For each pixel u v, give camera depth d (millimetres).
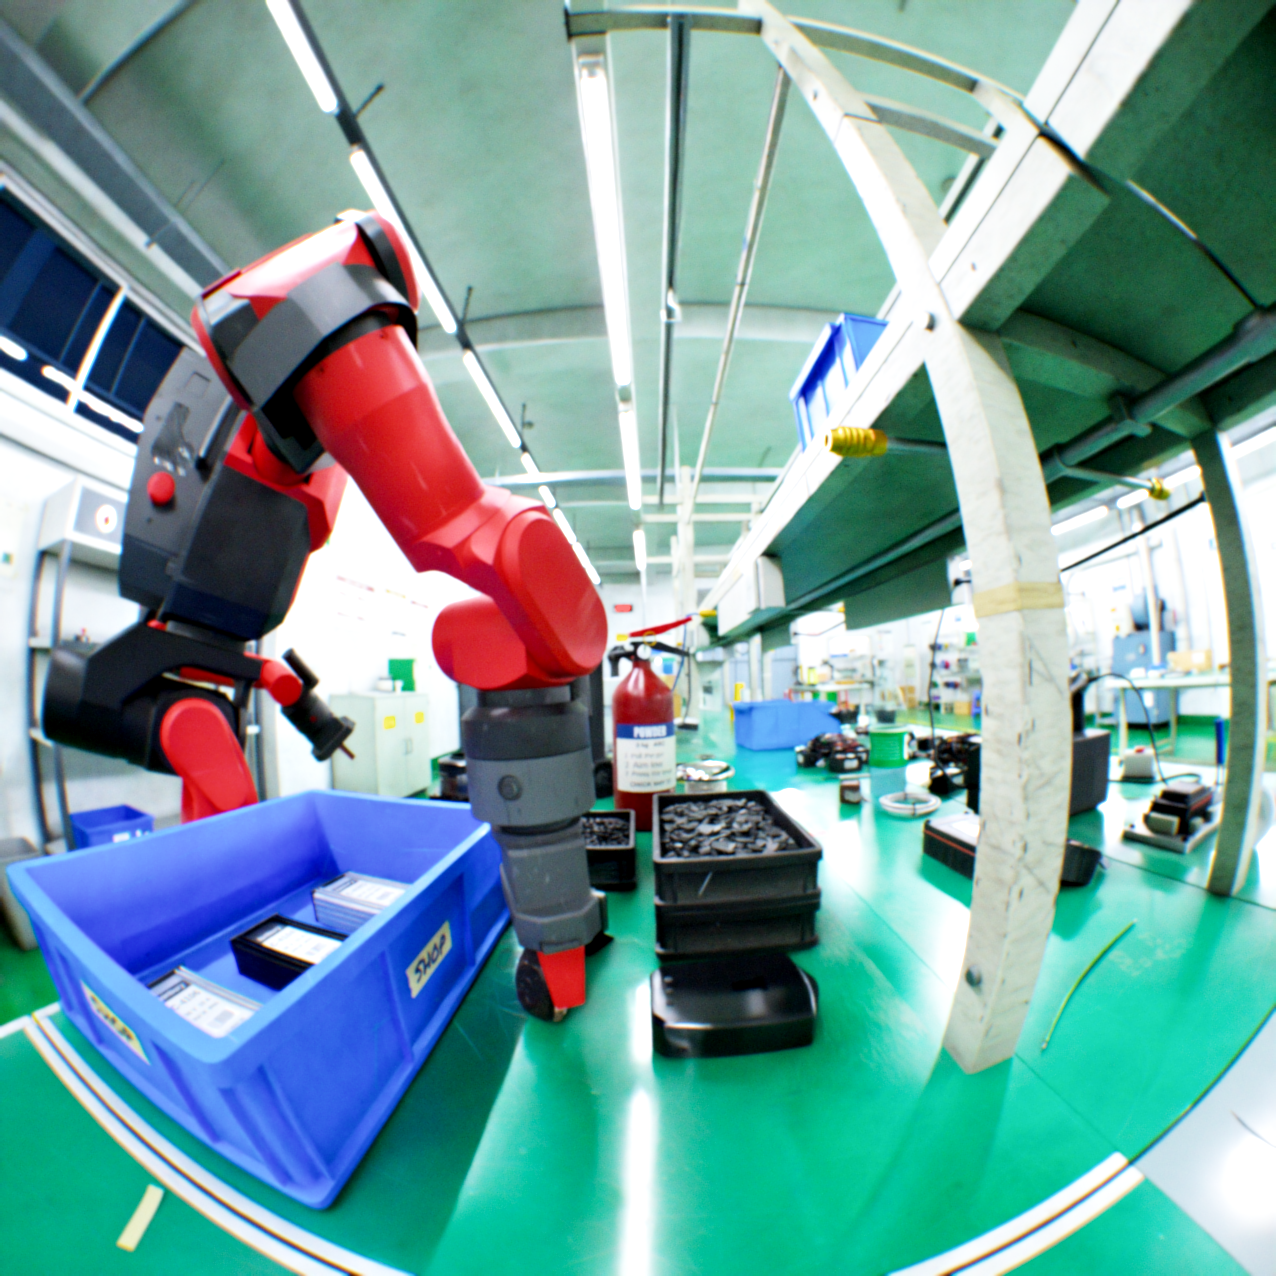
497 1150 139
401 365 199
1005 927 171
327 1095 116
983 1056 157
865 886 454
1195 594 3095
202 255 1134
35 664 797
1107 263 147
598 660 297
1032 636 187
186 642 382
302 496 470
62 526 815
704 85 1178
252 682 465
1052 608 188
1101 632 4774
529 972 265
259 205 1319
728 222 1996
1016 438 200
